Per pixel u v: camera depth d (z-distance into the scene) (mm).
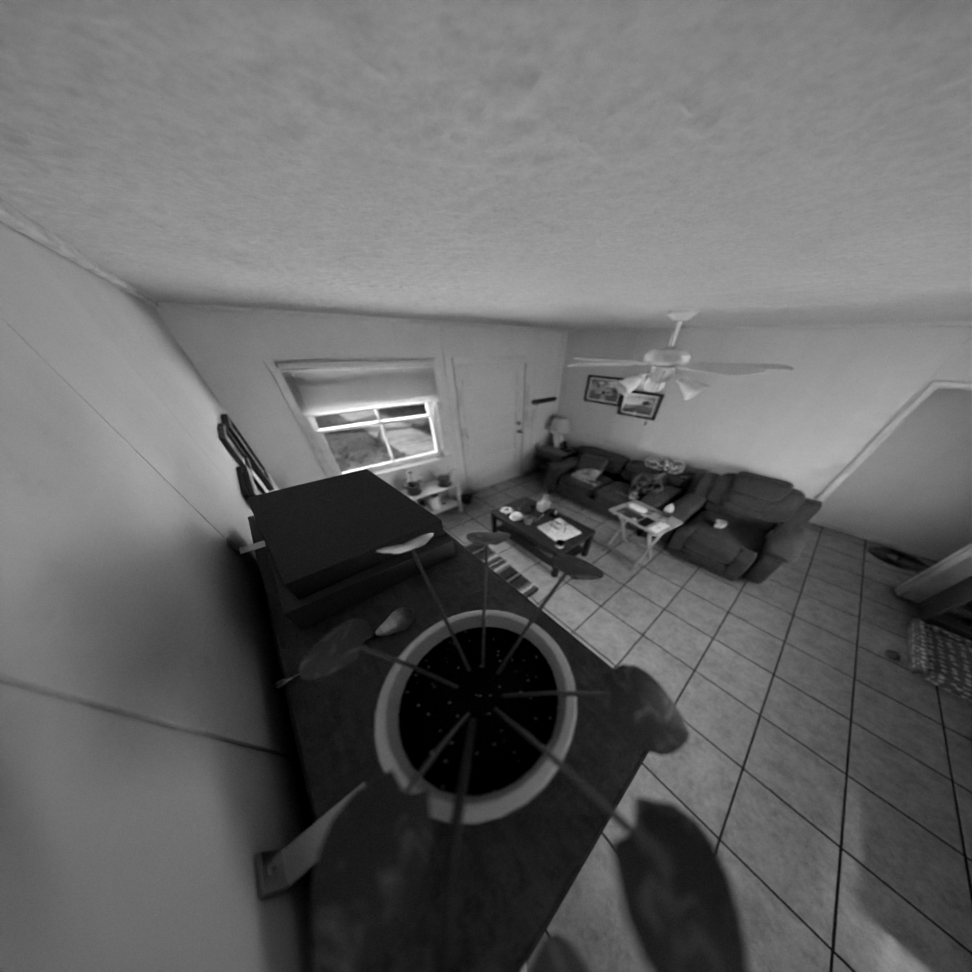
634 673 181
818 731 1495
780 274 681
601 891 1045
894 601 2282
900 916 1010
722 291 903
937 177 292
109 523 251
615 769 261
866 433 2072
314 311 1821
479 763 189
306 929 200
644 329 2793
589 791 121
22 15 159
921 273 647
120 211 407
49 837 115
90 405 336
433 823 229
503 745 197
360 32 164
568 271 691
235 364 1770
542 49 172
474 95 206
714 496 2706
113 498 276
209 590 344
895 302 1034
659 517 2362
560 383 3821
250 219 429
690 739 1455
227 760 221
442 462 3226
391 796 133
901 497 2714
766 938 968
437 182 319
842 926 991
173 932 133
